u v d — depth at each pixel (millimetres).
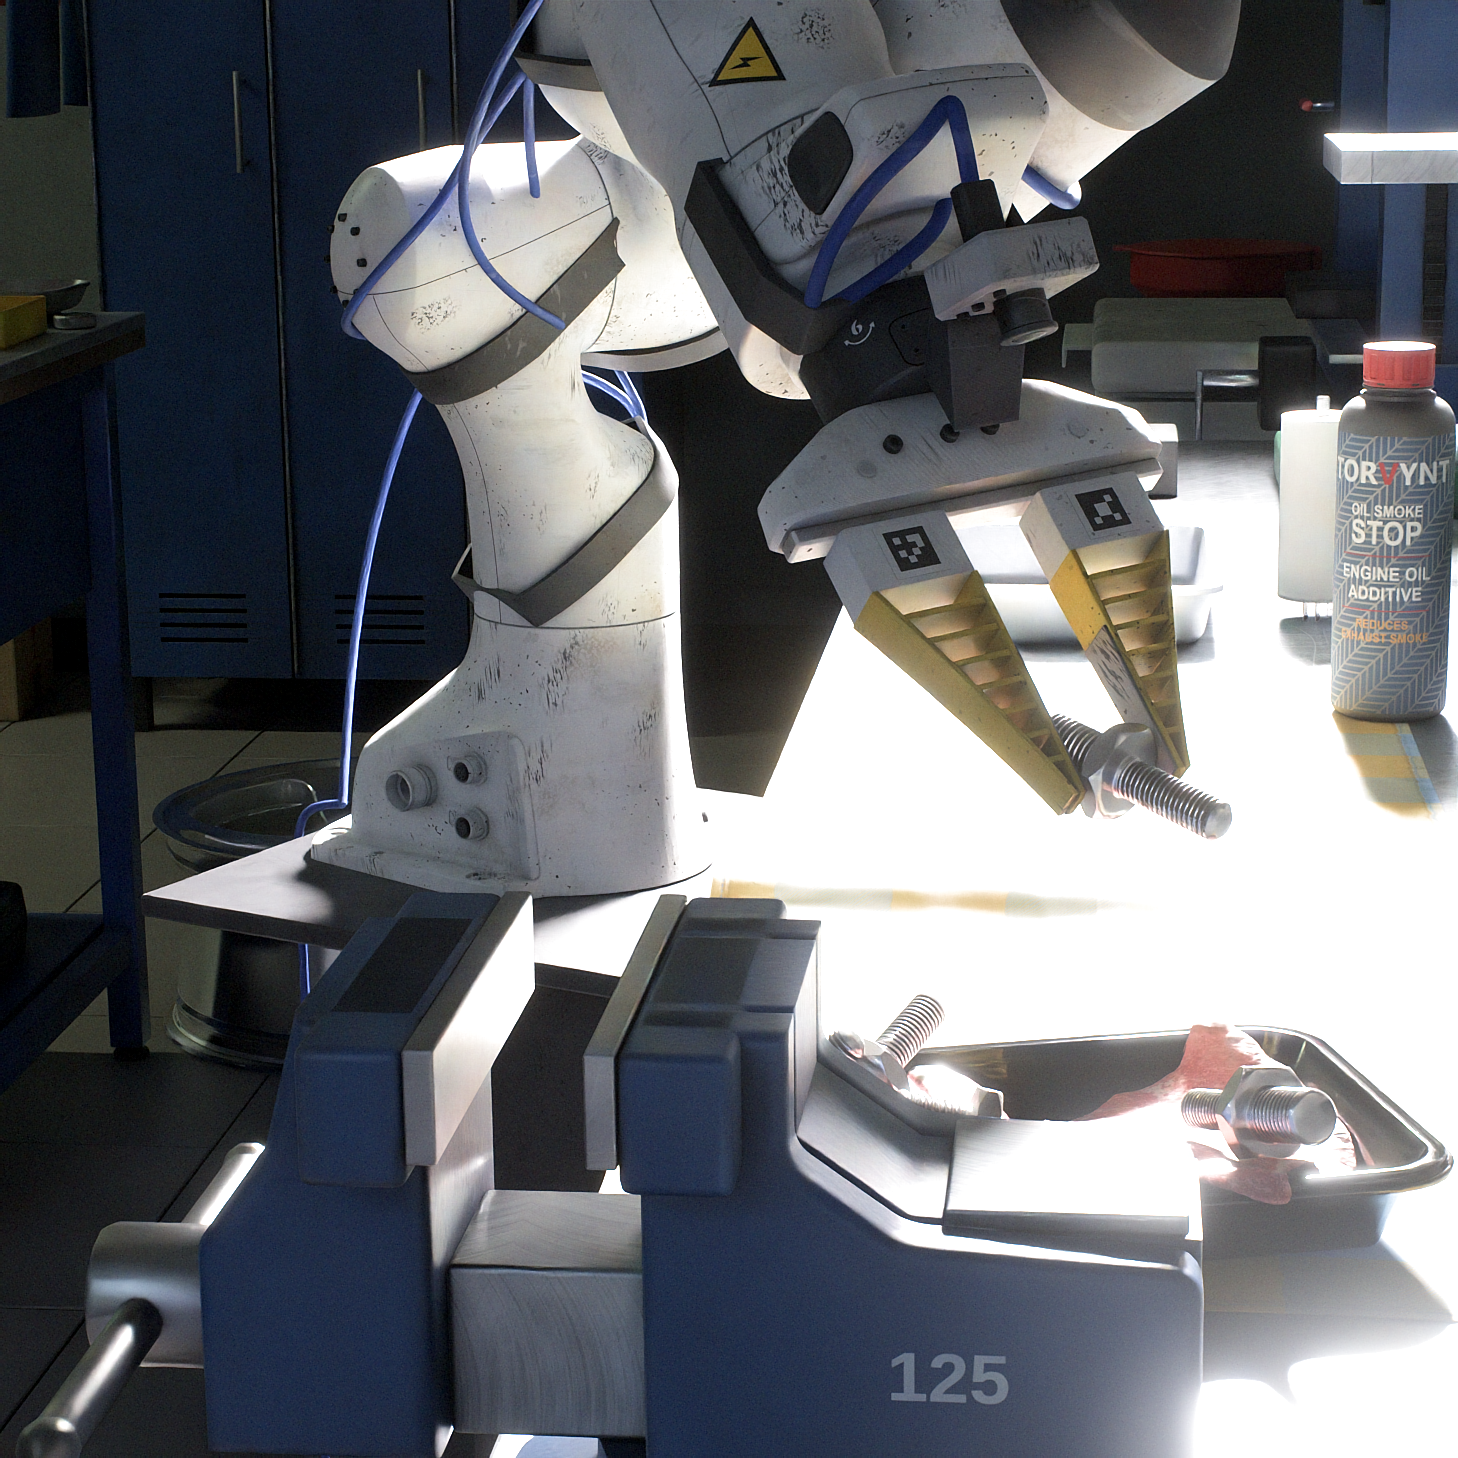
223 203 5380
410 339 1675
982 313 949
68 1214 3456
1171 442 2279
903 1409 729
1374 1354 887
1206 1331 903
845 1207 723
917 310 975
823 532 951
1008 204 990
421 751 1784
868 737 1591
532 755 1733
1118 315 3910
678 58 1009
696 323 1743
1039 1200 739
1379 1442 834
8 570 3520
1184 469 2409
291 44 5310
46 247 5945
